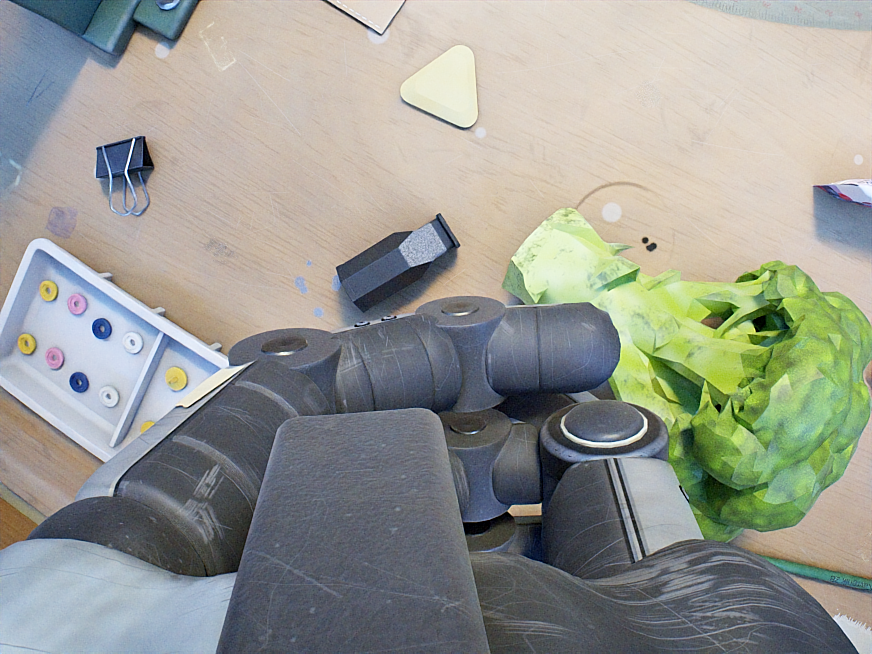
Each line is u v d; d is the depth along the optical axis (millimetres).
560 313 144
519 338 141
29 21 384
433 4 369
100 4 365
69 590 51
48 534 65
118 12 364
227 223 365
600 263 290
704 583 61
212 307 361
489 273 354
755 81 355
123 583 54
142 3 368
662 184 353
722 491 221
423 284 355
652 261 349
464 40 366
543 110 360
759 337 252
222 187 367
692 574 63
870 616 321
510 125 360
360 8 368
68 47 381
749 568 63
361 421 52
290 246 361
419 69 366
